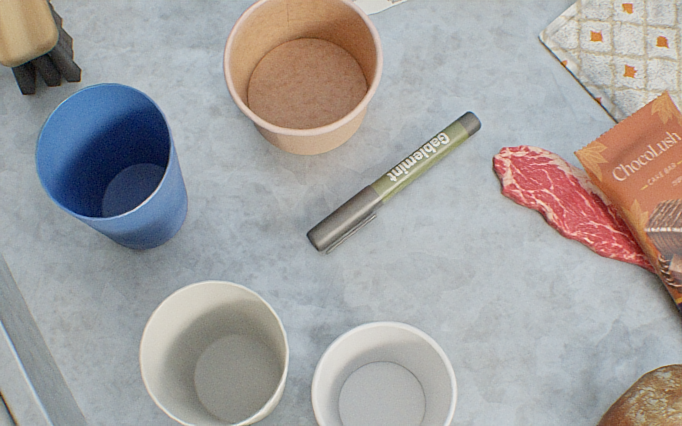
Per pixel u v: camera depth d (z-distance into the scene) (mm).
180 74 772
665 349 725
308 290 737
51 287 740
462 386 722
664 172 705
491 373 724
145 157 744
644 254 730
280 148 755
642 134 714
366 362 716
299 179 754
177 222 724
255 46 744
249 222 748
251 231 747
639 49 767
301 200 751
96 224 636
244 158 758
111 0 785
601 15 773
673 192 705
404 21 778
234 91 693
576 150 756
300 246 744
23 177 757
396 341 668
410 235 744
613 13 774
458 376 724
